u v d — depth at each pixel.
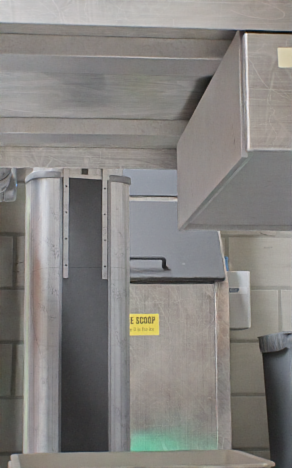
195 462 1.562
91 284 2.231
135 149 1.837
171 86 1.444
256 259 3.766
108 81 1.417
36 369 2.172
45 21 1.071
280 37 1.092
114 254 2.261
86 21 1.076
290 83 1.086
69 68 1.267
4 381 3.604
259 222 1.630
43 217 2.215
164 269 2.837
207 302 2.847
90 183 2.262
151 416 2.786
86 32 1.213
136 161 1.834
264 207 1.482
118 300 2.249
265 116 1.078
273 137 1.076
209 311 2.844
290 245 3.787
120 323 2.244
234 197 1.396
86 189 2.256
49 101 1.518
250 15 1.097
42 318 2.184
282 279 3.766
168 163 1.840
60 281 2.204
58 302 2.198
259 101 1.080
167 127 1.632
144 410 2.786
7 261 3.666
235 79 1.142
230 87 1.174
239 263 3.757
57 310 2.194
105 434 2.197
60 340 2.186
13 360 3.620
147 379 2.799
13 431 3.583
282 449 3.027
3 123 1.604
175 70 1.279
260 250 3.772
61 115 1.601
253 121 1.076
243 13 1.096
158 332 2.820
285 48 1.091
